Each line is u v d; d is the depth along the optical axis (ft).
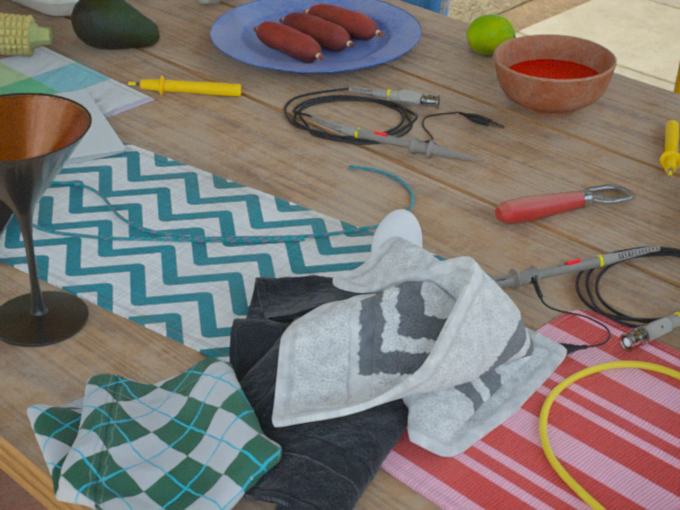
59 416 2.961
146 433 2.896
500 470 2.830
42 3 5.197
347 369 2.949
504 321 2.983
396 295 3.013
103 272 3.544
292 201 3.907
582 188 3.974
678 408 3.017
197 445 2.837
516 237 3.718
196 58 4.872
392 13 5.120
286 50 4.808
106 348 3.249
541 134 4.301
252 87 4.638
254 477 2.717
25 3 5.302
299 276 3.434
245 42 4.911
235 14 5.109
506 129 4.335
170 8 5.332
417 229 3.424
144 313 3.369
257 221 3.785
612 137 4.280
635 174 4.053
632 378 3.118
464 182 4.009
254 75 4.732
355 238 3.699
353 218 3.816
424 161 4.133
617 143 4.242
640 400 3.044
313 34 4.895
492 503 2.739
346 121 4.391
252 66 4.804
